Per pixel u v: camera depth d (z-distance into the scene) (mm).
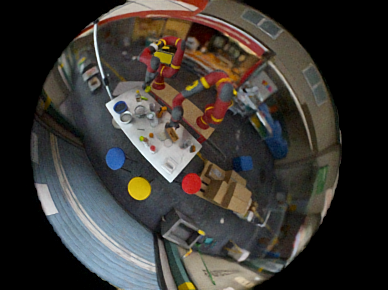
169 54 665
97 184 1072
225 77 405
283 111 4338
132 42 2731
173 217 1286
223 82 405
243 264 846
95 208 635
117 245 427
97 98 1617
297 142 2483
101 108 1618
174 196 1693
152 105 984
